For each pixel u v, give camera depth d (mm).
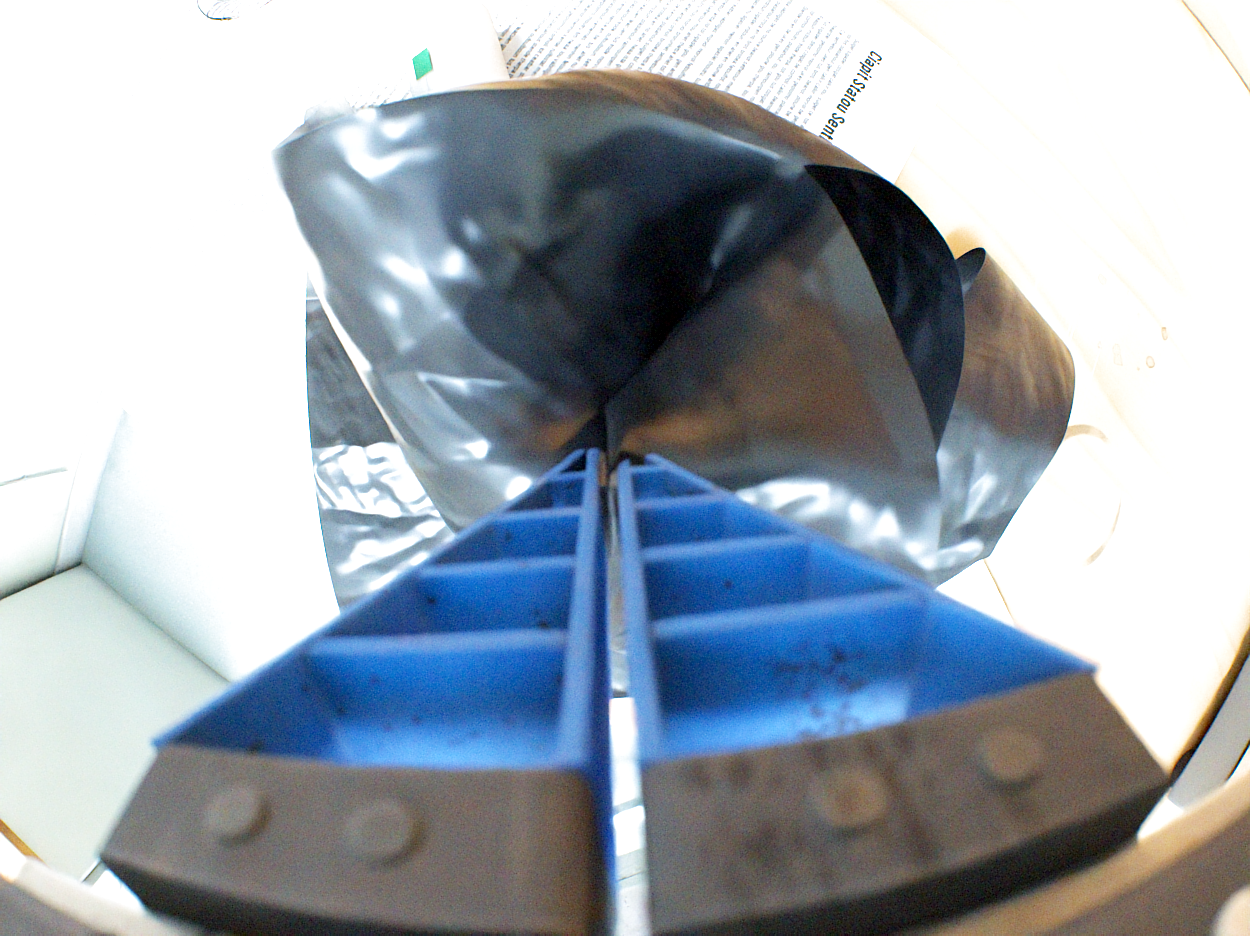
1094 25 237
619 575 174
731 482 100
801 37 236
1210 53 240
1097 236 258
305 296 240
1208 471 285
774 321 113
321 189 96
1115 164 252
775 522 70
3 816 480
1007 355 204
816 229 119
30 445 807
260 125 226
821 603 52
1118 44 239
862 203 171
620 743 1258
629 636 51
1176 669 307
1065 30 238
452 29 191
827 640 52
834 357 106
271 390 246
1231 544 297
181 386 242
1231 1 186
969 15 236
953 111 245
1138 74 243
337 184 95
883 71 240
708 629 51
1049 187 253
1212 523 292
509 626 68
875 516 99
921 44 238
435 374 112
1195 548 293
